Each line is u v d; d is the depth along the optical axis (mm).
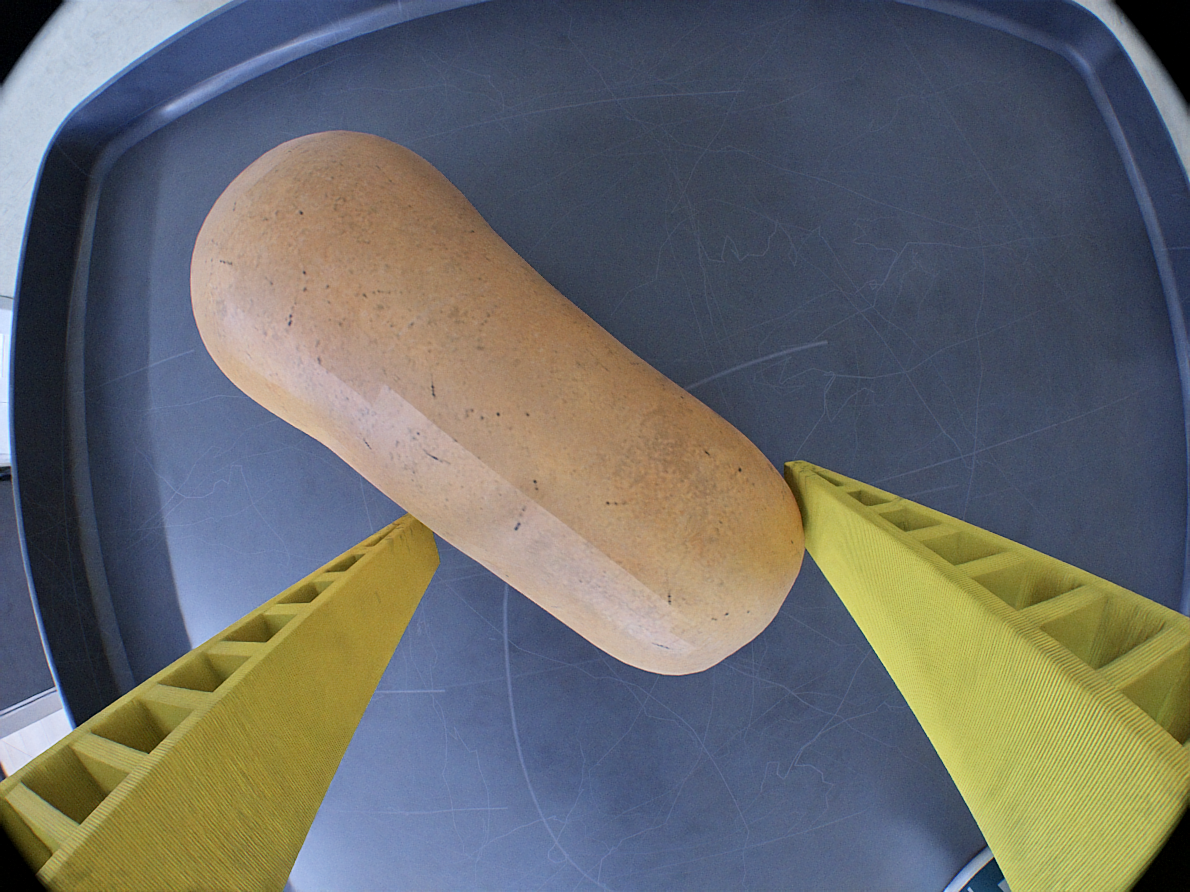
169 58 94
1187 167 93
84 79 127
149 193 118
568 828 119
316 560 119
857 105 114
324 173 62
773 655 117
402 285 66
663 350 116
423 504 76
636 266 116
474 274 70
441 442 69
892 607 55
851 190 115
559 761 119
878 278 115
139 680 121
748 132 115
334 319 65
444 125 116
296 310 63
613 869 119
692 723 118
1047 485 115
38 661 842
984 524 116
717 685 118
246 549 119
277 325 64
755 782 118
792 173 115
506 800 119
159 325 119
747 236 116
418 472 72
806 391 116
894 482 116
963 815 117
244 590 119
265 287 62
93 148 109
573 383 70
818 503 79
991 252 114
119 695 116
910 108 114
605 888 119
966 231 114
